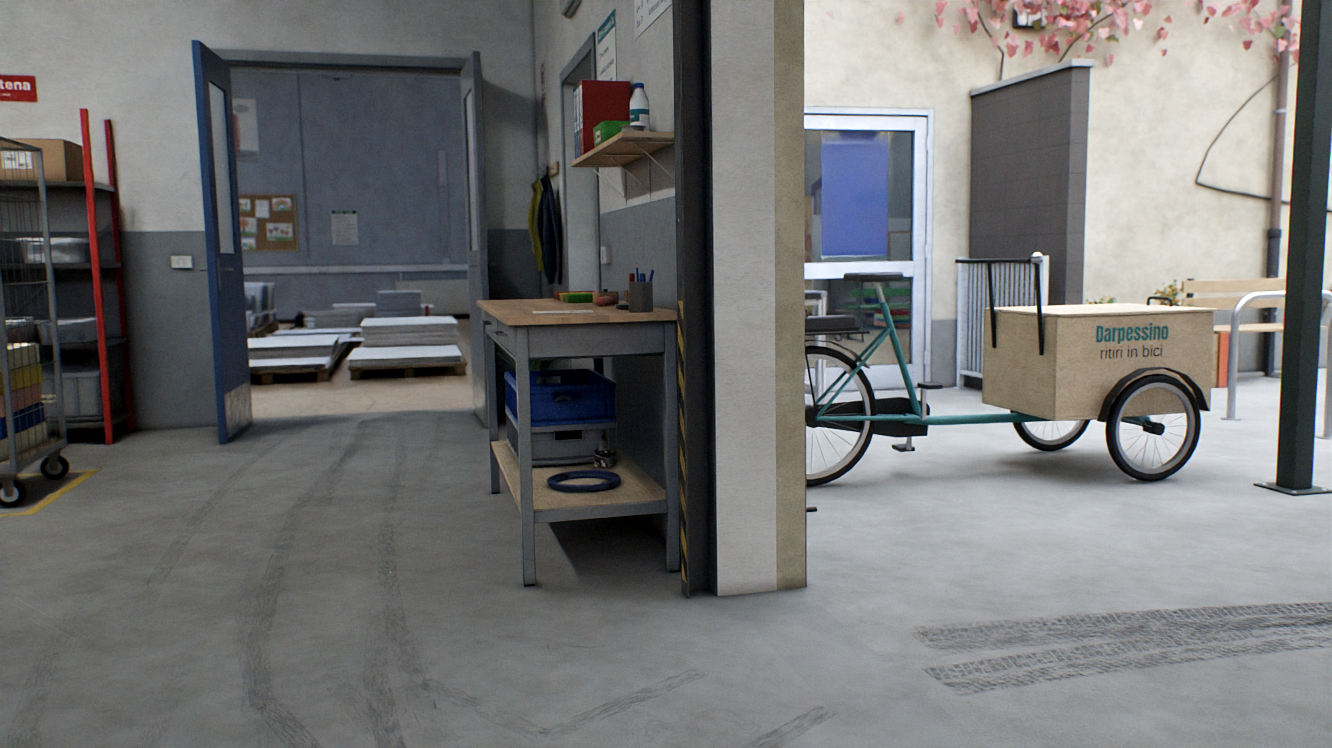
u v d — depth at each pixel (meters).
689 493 3.282
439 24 6.957
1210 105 8.556
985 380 5.271
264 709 2.502
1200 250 8.677
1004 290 7.671
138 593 3.403
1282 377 4.579
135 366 6.698
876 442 5.875
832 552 3.725
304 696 2.572
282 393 8.505
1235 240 8.755
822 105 7.704
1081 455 5.418
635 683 2.611
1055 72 6.975
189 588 3.443
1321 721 2.363
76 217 6.528
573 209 6.015
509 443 4.500
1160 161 8.491
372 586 3.425
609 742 2.298
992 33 7.994
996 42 7.913
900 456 5.461
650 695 2.538
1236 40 8.554
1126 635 2.891
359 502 4.619
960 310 8.069
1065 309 5.004
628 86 4.140
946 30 7.895
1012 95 7.472
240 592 3.390
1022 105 7.357
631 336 3.403
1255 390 7.772
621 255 4.515
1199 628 2.939
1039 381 4.818
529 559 3.384
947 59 7.921
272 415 7.291
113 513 4.501
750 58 3.114
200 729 2.404
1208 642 2.835
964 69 7.966
